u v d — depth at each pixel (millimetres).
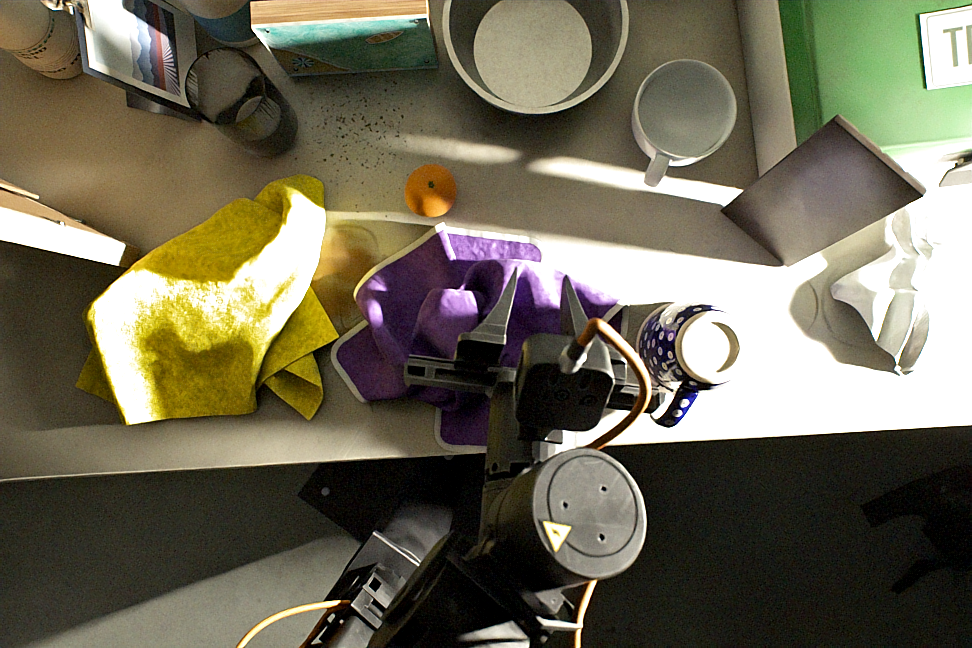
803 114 547
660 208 654
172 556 1542
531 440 388
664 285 652
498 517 352
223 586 1540
